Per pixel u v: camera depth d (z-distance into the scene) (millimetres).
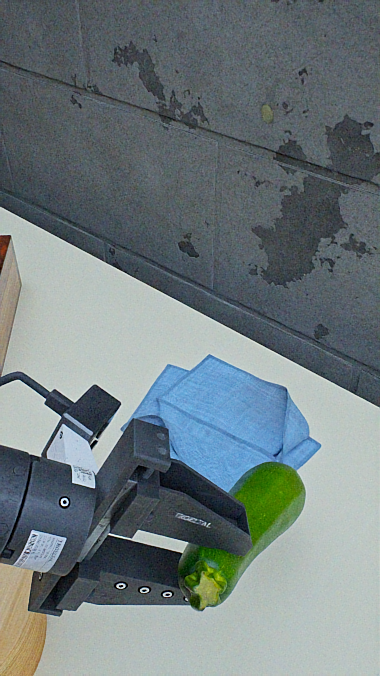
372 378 745
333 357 771
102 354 708
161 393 654
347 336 739
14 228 927
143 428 311
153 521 328
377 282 672
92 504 322
